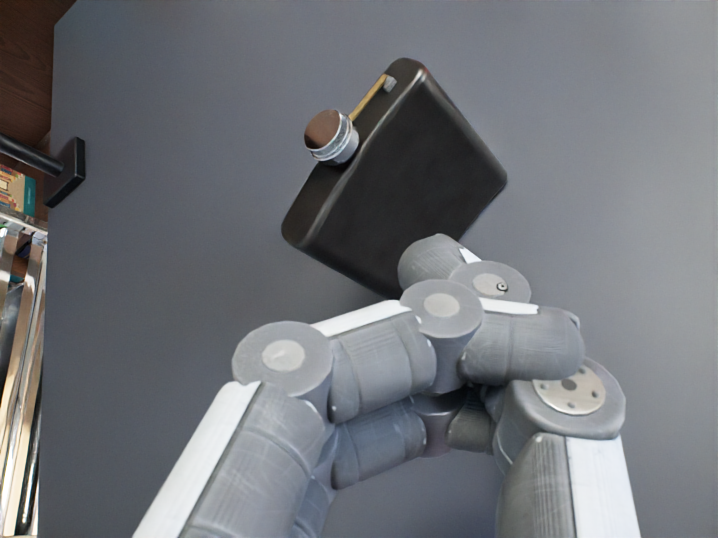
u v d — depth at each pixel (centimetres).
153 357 43.7
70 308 53.2
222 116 49.2
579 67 30.8
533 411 13.1
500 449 14.8
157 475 39.2
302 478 11.5
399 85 23.9
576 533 11.0
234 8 54.0
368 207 25.6
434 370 13.8
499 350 13.6
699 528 21.5
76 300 53.1
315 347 13.0
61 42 77.7
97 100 64.9
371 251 27.0
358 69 41.1
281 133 43.7
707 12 27.8
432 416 15.4
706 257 24.3
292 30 47.4
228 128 48.1
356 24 42.9
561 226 28.4
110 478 41.9
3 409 90.7
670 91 27.5
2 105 141.8
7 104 142.0
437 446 16.3
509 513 12.1
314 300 36.2
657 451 23.0
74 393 48.2
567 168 29.3
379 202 25.9
